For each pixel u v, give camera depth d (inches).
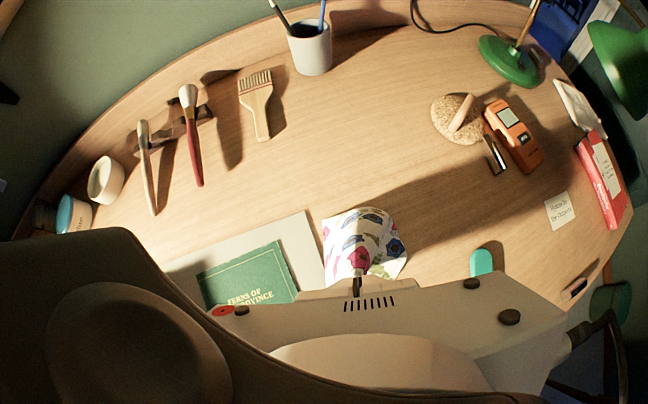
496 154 11.31
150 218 13.77
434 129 13.17
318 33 12.77
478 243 11.33
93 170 13.81
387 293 3.14
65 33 5.10
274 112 14.54
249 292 11.80
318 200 12.81
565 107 12.68
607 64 2.86
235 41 13.36
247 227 12.87
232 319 2.97
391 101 13.91
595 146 10.21
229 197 13.42
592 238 9.94
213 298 11.89
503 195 11.75
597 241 9.77
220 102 15.39
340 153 13.34
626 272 24.23
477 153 12.53
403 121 13.48
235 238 12.66
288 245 12.28
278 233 12.49
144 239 13.46
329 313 2.87
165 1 8.49
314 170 13.25
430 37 15.35
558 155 11.82
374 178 12.79
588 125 11.46
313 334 2.41
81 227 13.35
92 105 11.98
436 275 11.24
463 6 13.68
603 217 10.03
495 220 11.49
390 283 3.68
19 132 7.10
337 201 12.70
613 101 18.63
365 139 13.41
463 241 11.47
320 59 13.46
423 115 13.47
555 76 13.62
